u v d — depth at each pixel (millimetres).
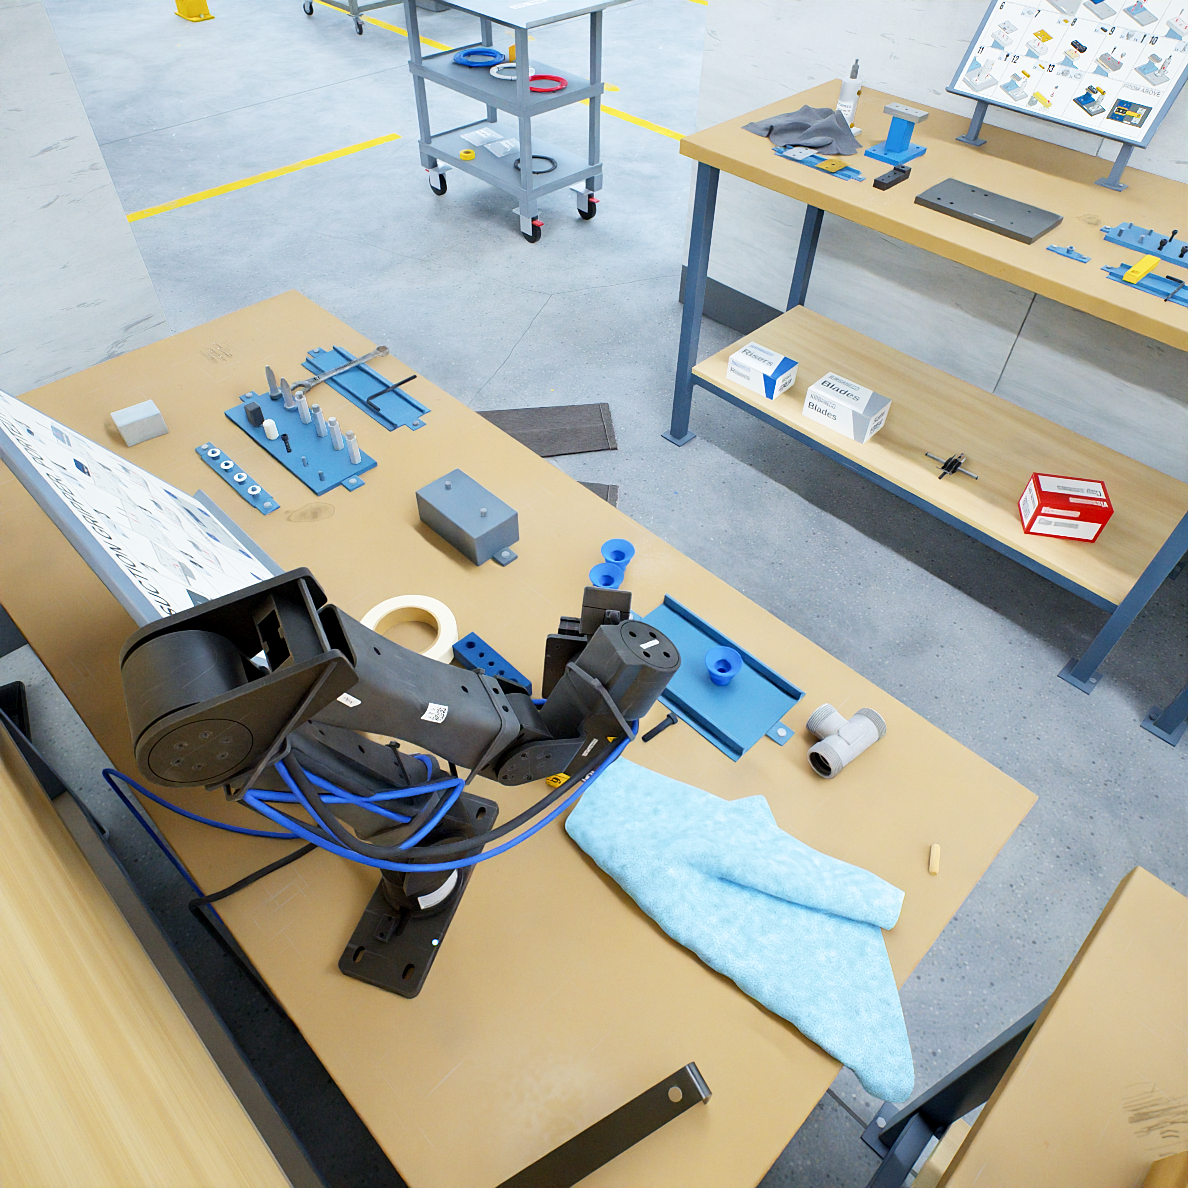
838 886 771
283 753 499
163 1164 360
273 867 789
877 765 881
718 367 2474
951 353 2541
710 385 2456
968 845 824
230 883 785
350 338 1406
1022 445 2254
